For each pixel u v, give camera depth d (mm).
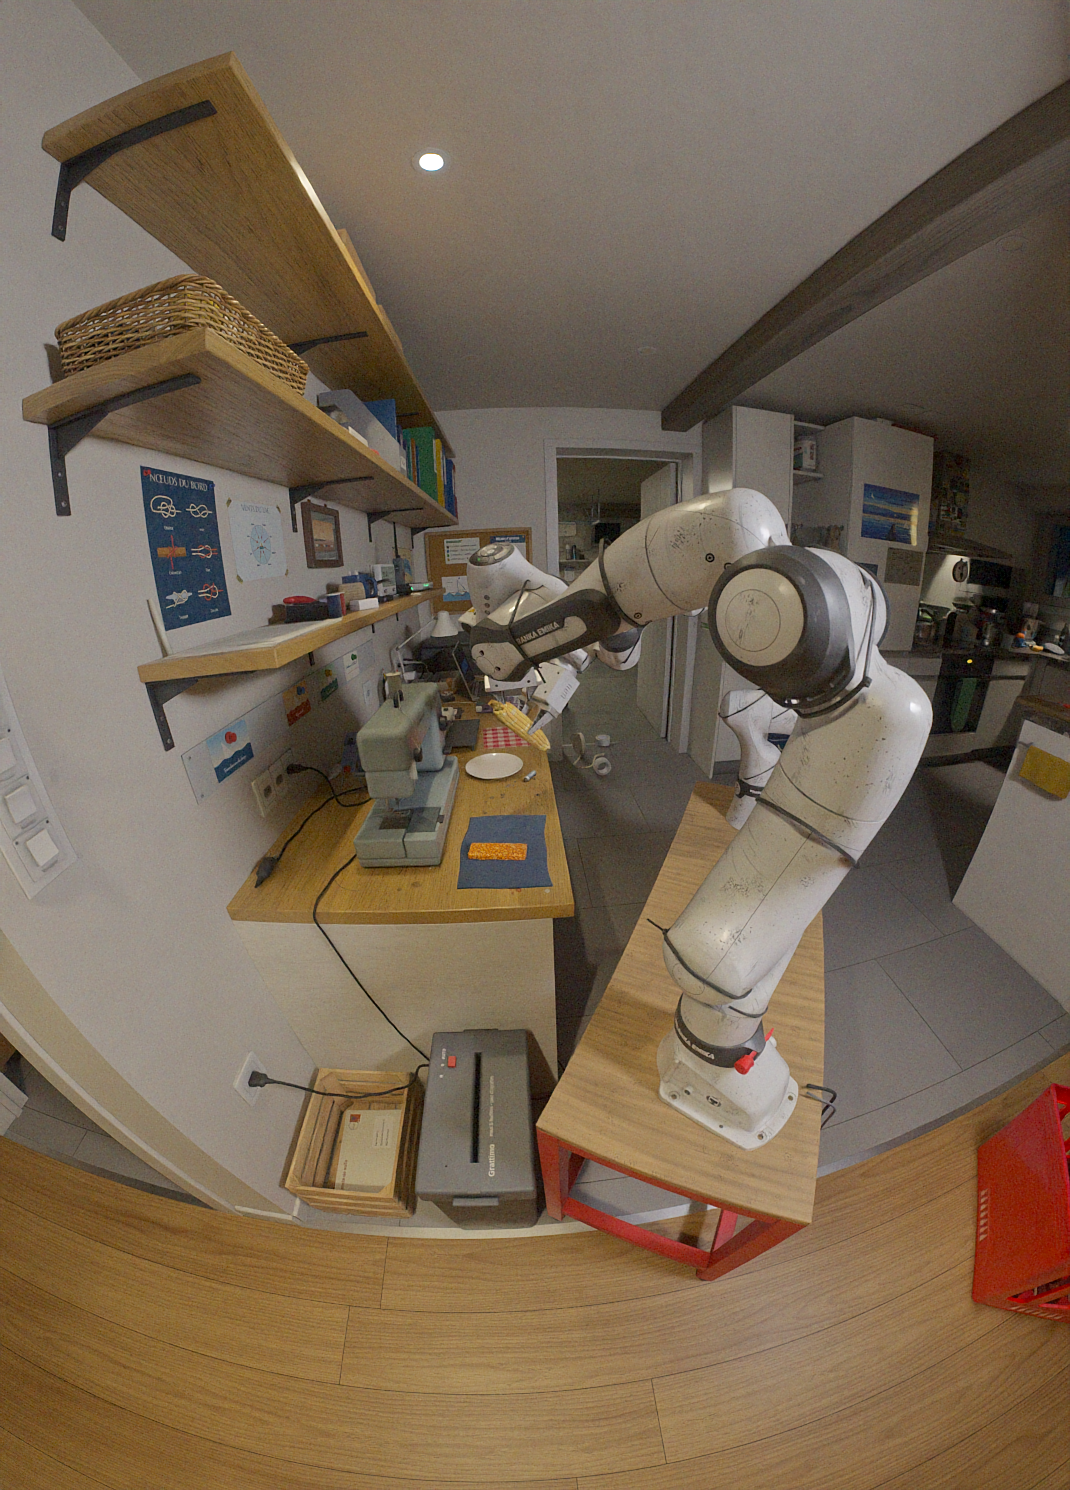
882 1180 685
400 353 1037
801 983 693
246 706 859
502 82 375
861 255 690
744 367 1397
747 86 347
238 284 575
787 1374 370
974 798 2272
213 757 729
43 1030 361
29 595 350
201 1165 525
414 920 753
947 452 2166
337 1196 637
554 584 610
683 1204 735
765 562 269
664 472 2788
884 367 1345
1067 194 262
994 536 2659
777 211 661
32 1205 472
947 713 2756
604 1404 370
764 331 1178
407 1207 698
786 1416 299
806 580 254
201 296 304
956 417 1635
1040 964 1063
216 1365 339
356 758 1176
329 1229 661
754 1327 468
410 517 1938
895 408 1718
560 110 442
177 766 634
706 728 2750
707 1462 251
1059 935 1008
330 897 769
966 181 366
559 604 467
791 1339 430
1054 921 1036
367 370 1097
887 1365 329
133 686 538
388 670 1974
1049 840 1091
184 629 656
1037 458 1815
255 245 483
